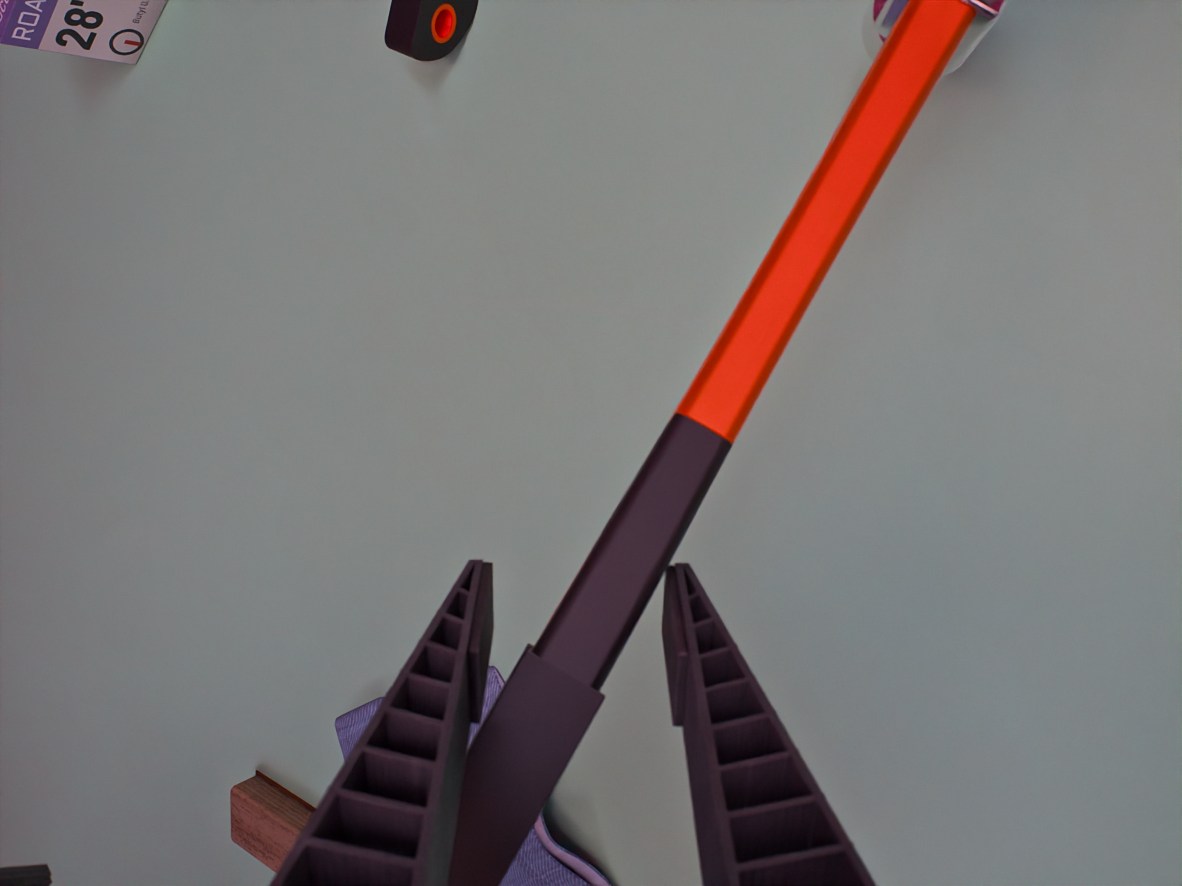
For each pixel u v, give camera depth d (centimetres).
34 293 70.3
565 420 43.0
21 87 67.1
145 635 68.0
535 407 43.9
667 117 37.8
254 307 55.0
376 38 46.3
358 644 54.0
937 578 34.2
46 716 80.0
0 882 21.7
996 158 31.0
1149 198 28.7
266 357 55.1
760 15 34.9
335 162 49.3
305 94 49.9
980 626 33.6
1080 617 31.6
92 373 67.0
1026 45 30.0
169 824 70.2
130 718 71.2
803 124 34.6
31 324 71.3
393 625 52.0
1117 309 29.6
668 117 37.8
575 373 42.3
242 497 58.5
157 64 57.2
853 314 34.6
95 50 55.9
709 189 37.2
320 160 49.9
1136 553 30.3
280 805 58.8
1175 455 29.3
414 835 14.5
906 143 32.6
